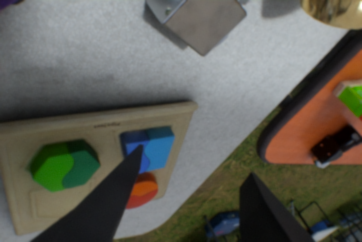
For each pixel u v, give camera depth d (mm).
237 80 326
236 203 3050
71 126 242
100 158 305
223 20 217
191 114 318
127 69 254
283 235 86
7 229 354
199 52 230
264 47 305
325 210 5373
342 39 1306
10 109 235
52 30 203
